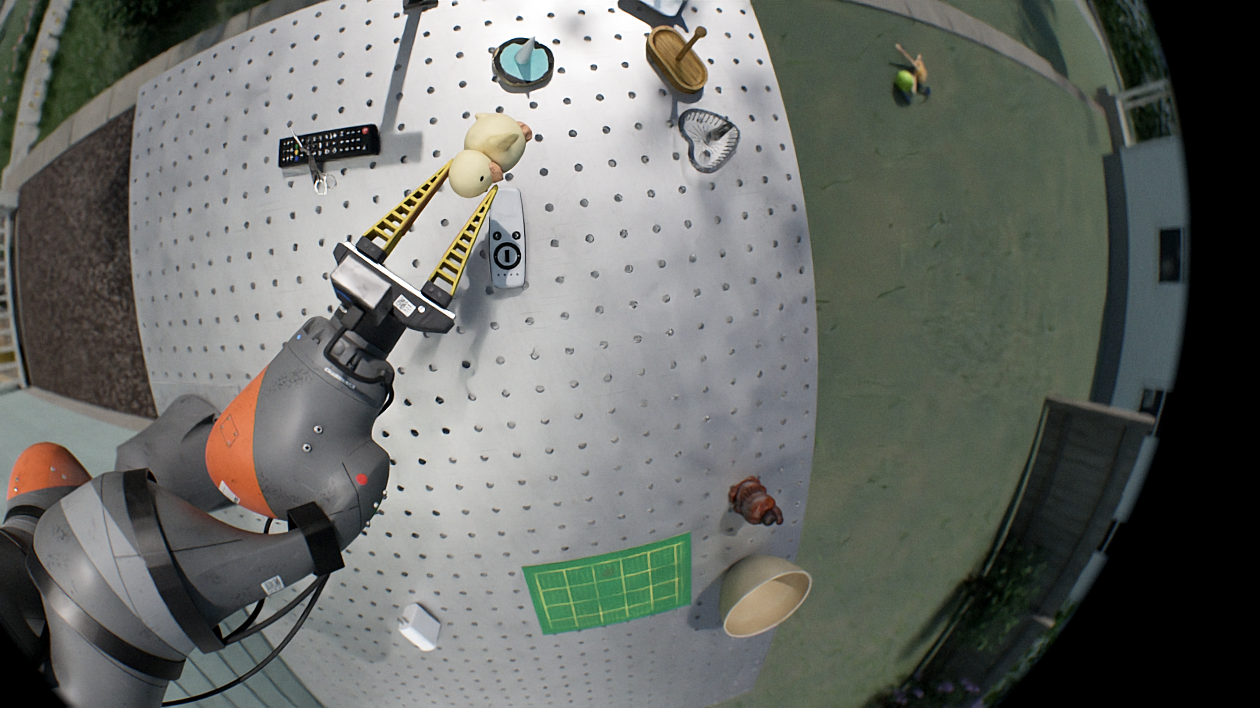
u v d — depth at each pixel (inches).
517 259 21.32
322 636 20.90
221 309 22.01
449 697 20.63
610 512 21.60
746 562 20.01
